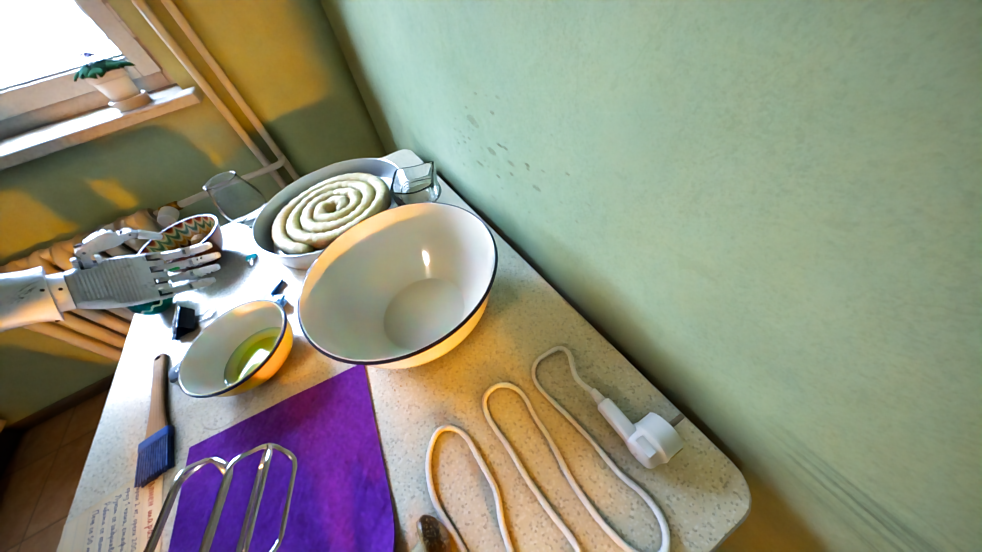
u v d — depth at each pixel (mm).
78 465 1168
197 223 628
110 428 405
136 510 332
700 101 170
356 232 432
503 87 328
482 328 407
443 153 631
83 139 836
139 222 965
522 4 248
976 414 136
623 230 276
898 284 137
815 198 147
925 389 147
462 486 296
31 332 1121
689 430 294
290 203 646
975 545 161
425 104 577
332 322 382
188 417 396
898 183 123
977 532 157
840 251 149
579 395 331
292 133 1154
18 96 878
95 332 1075
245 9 905
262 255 602
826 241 152
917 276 131
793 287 176
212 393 345
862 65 116
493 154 430
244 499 319
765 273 185
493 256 350
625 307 333
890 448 173
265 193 1233
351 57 978
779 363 207
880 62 112
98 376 1340
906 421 160
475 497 288
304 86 1086
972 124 102
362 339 394
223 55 939
